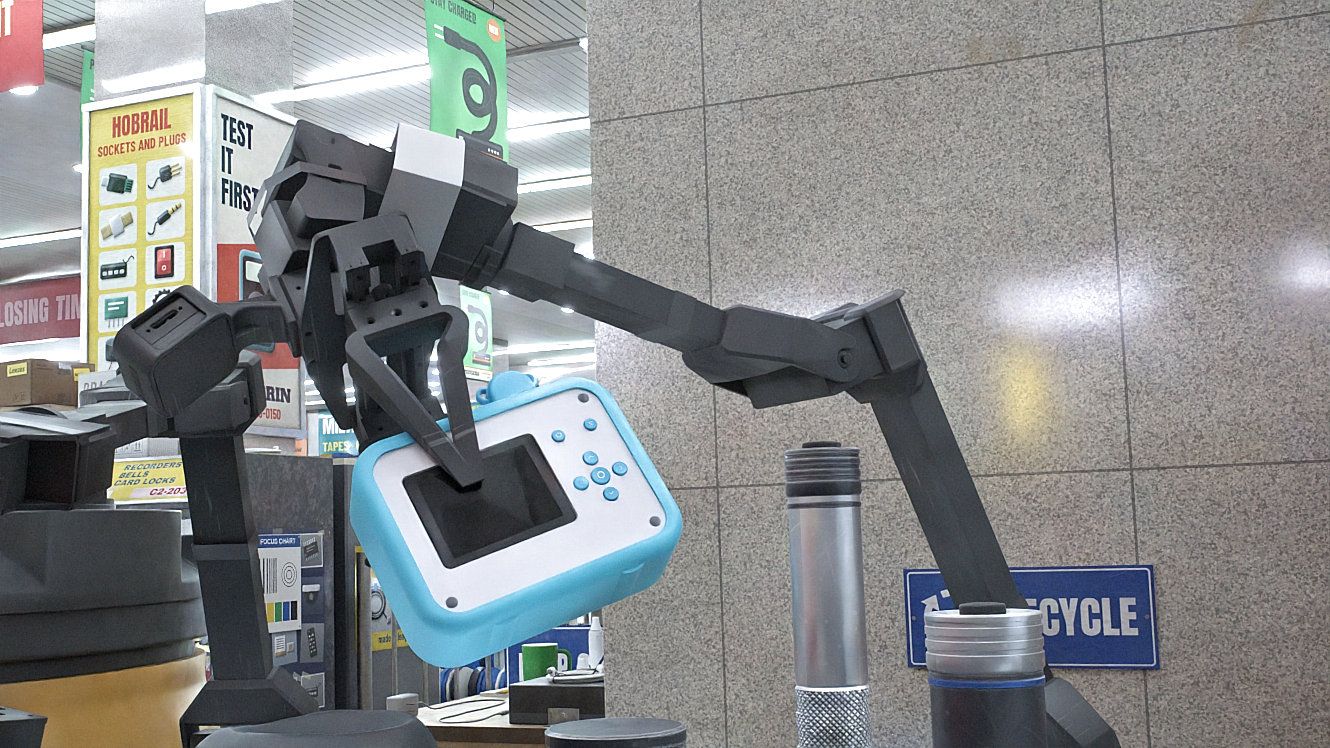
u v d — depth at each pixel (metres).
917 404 0.853
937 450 0.856
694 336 0.796
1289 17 1.938
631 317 0.791
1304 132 1.918
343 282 0.617
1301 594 1.873
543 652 3.137
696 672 2.184
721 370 0.829
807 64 2.198
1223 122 1.959
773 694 2.135
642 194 2.287
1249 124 1.946
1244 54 1.956
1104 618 1.960
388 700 2.684
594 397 0.647
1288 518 1.887
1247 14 1.959
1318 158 1.909
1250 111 1.947
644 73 2.303
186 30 8.116
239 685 1.095
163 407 0.656
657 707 2.204
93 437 0.756
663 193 2.273
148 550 1.859
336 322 0.663
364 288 0.618
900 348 0.818
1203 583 1.920
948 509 0.862
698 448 2.214
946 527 0.871
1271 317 1.915
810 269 2.168
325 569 4.428
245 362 1.004
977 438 2.051
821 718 0.495
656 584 2.221
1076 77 2.040
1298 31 1.932
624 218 2.295
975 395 2.057
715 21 2.263
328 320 0.659
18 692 1.700
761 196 2.209
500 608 0.581
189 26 8.110
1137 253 1.988
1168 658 1.929
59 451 0.740
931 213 2.104
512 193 0.734
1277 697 1.874
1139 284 1.983
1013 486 2.026
